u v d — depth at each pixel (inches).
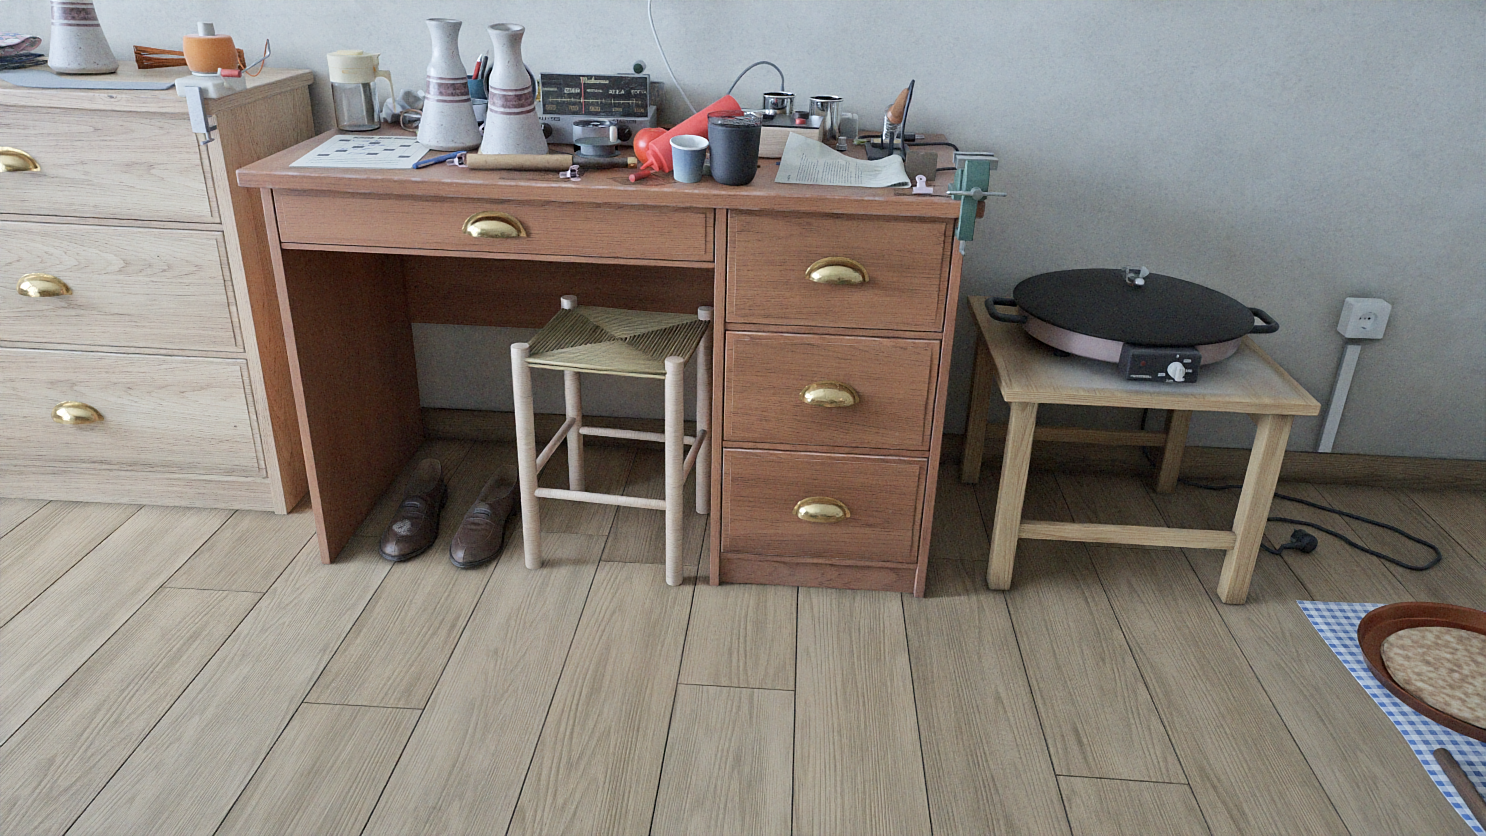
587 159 69.67
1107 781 62.63
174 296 80.05
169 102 72.97
